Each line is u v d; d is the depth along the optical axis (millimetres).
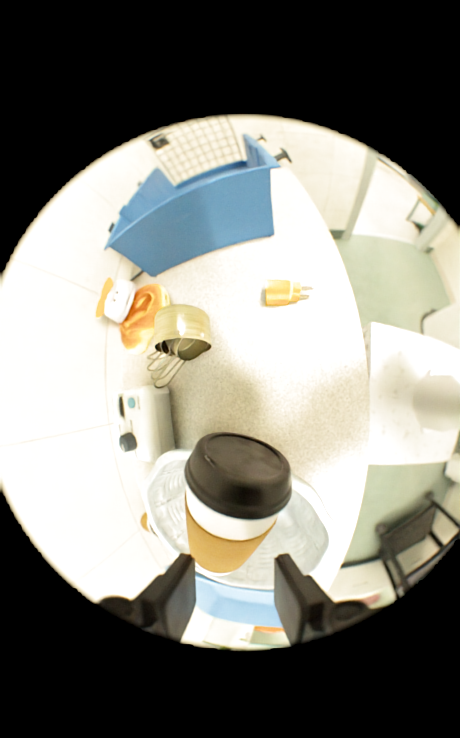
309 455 191
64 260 124
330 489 181
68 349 172
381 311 835
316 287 188
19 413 80
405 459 265
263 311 209
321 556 93
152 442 190
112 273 244
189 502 59
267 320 207
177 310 155
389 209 669
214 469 54
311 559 106
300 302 195
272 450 90
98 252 193
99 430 224
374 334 296
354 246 858
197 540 54
